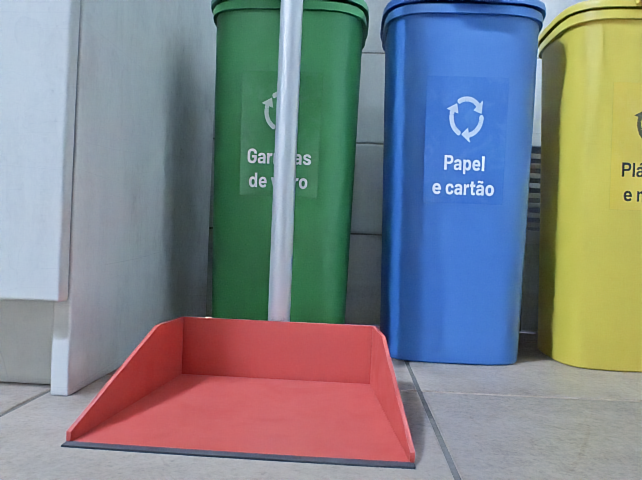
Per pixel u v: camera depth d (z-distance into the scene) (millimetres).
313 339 602
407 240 736
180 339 603
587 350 729
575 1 1009
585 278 729
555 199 785
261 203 738
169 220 797
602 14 712
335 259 748
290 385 582
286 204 607
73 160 522
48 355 560
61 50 504
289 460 395
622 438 468
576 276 737
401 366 708
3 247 507
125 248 645
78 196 529
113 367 624
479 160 722
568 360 746
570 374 697
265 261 739
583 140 730
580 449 440
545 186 826
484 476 383
